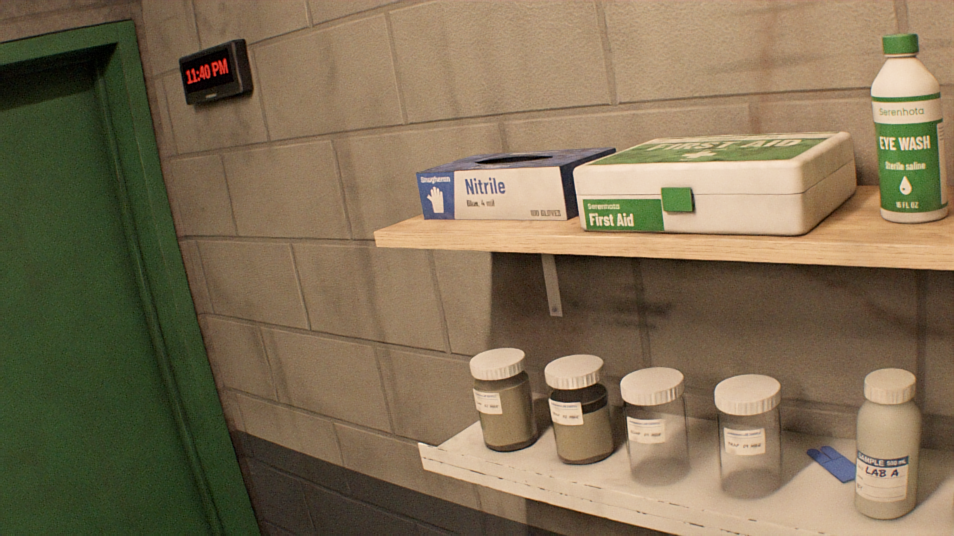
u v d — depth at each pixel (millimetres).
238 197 1790
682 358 1162
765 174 752
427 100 1336
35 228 1851
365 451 1754
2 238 1785
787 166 736
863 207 817
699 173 799
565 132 1180
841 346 993
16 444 1816
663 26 1029
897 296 925
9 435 1802
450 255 1406
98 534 1982
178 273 1982
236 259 1870
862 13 854
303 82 1529
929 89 688
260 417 2022
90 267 1970
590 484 1047
